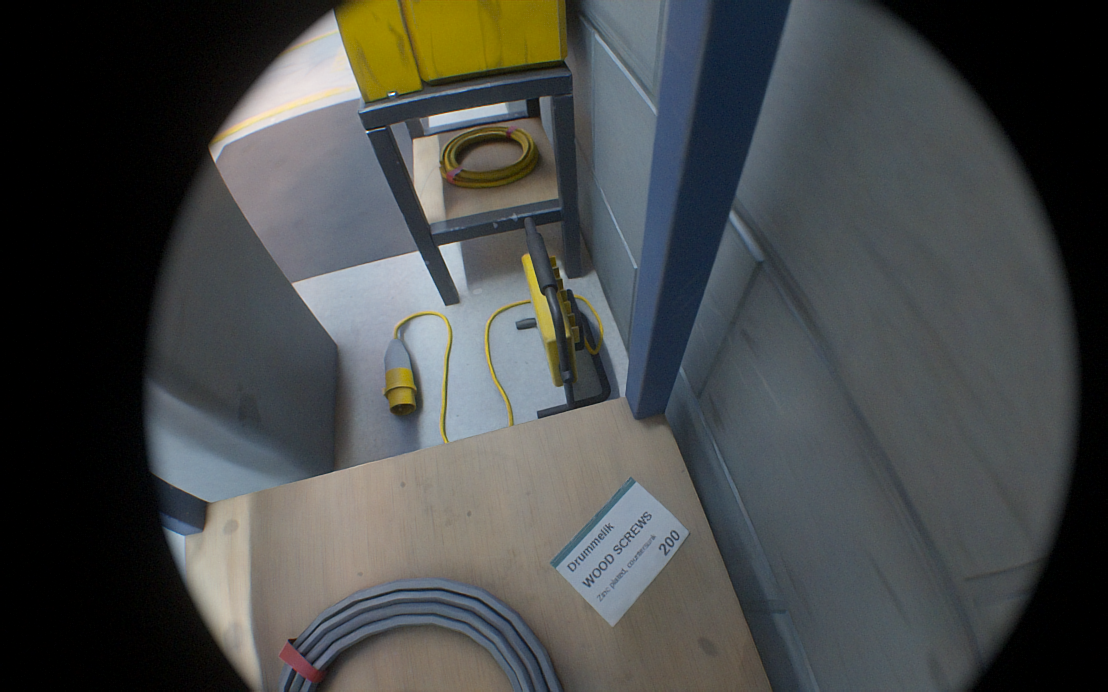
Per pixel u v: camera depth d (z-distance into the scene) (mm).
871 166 173
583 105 624
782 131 223
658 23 319
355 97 1272
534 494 429
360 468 436
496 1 424
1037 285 116
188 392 360
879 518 226
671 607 380
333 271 862
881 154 166
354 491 424
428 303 822
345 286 842
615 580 337
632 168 486
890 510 215
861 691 270
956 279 149
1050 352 117
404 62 451
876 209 178
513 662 337
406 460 443
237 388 440
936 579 189
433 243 684
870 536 236
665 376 396
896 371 192
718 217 236
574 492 431
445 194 725
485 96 508
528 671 336
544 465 445
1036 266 115
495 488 431
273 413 507
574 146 611
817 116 194
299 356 608
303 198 983
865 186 180
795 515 320
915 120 144
